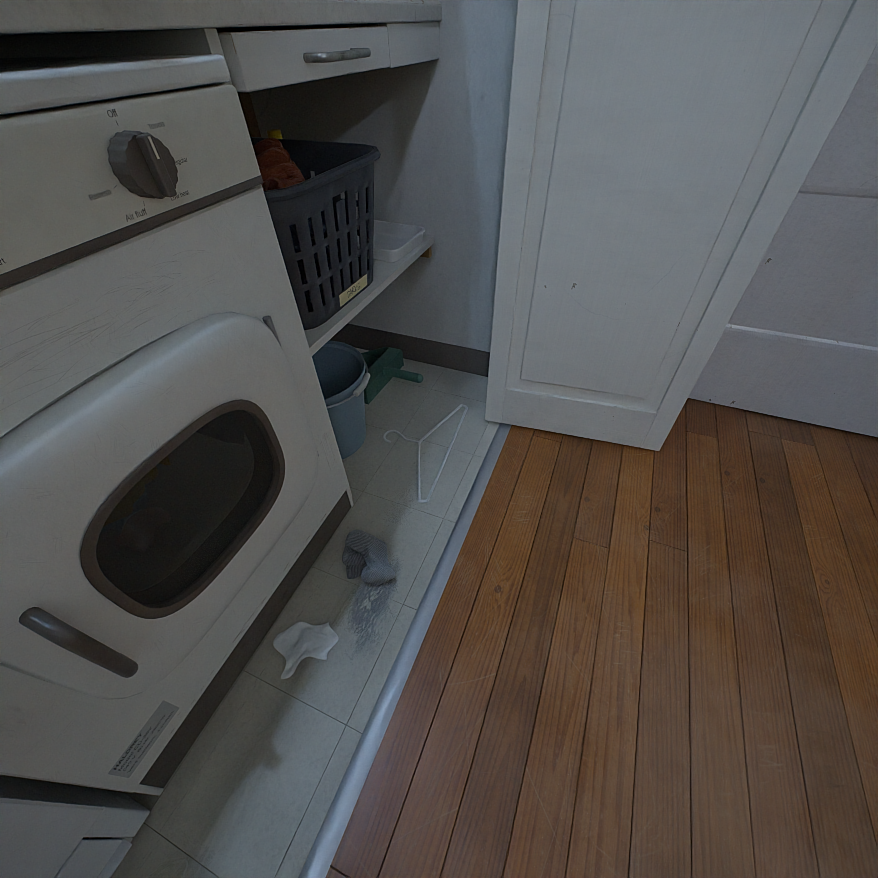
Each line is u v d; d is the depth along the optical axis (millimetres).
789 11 555
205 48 450
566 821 624
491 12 800
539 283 907
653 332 910
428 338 1397
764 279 1012
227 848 612
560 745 690
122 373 405
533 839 611
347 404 1020
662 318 883
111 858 579
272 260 569
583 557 929
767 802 633
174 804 648
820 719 705
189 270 460
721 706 722
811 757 670
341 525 1003
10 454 331
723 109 637
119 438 398
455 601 866
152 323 437
